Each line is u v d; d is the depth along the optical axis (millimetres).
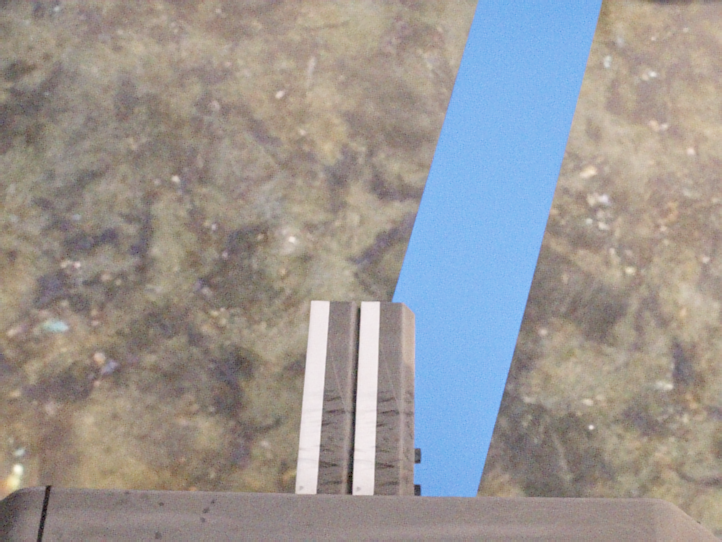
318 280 463
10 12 490
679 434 451
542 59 491
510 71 489
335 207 471
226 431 446
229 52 488
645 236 472
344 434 290
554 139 481
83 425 445
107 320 456
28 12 490
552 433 450
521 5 497
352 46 490
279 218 469
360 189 473
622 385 455
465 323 460
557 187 476
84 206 468
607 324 462
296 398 450
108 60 485
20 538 256
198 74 485
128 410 447
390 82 486
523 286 464
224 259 464
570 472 446
